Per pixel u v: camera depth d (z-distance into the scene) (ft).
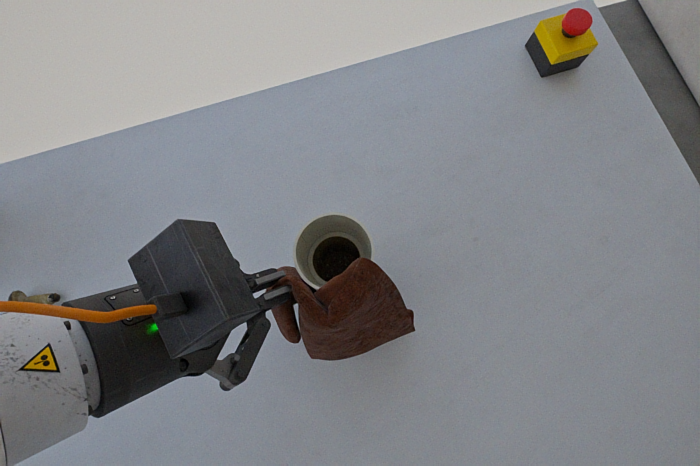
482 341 1.643
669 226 1.760
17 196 1.819
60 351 0.620
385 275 1.173
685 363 1.615
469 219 1.775
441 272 1.716
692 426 1.557
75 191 1.823
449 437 1.553
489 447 1.543
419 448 1.544
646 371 1.609
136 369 0.709
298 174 1.836
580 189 1.807
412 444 1.548
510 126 1.889
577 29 1.720
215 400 1.594
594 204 1.788
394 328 1.385
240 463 1.536
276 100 1.934
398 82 1.954
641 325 1.654
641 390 1.591
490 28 2.029
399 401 1.588
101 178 1.838
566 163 1.839
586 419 1.566
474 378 1.607
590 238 1.749
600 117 1.898
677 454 1.532
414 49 2.001
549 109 1.910
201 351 0.864
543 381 1.602
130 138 1.889
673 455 1.531
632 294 1.687
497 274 1.712
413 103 1.924
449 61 1.982
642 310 1.670
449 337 1.648
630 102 1.916
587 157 1.846
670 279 1.701
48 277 1.724
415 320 1.666
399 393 1.595
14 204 1.810
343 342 1.308
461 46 2.003
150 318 0.748
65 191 1.824
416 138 1.877
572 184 1.813
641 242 1.743
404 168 1.839
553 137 1.873
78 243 1.761
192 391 1.603
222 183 1.828
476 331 1.653
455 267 1.721
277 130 1.893
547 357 1.625
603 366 1.615
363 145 1.870
